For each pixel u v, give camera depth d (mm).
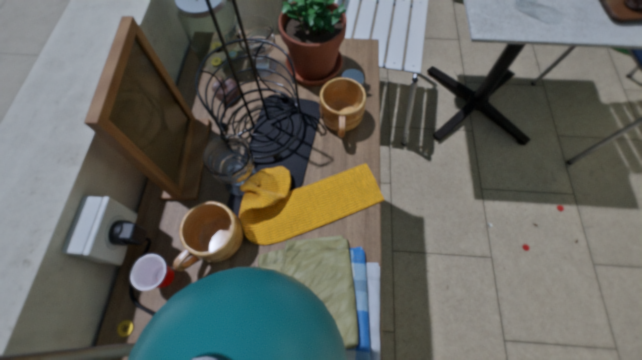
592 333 1218
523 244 1359
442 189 1466
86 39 575
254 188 561
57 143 486
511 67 1758
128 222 493
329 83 628
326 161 637
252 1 1328
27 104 517
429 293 1282
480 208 1426
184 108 612
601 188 1460
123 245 487
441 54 1801
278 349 172
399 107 1655
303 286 234
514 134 1541
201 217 562
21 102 519
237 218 538
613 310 1250
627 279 1297
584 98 1667
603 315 1243
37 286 411
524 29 862
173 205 602
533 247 1353
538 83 1710
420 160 1528
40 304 417
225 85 676
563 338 1212
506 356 1189
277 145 649
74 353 251
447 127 1559
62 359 239
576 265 1321
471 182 1478
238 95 699
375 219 587
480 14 888
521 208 1425
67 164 471
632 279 1296
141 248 569
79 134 493
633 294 1273
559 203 1432
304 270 533
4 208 444
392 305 1265
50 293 431
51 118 505
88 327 505
